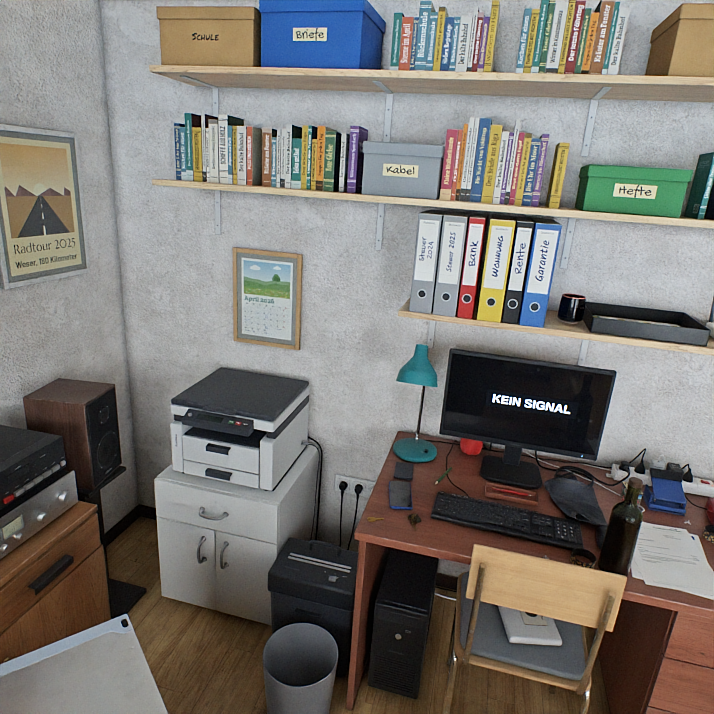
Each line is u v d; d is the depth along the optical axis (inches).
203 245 86.71
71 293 81.90
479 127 64.14
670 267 70.53
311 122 76.70
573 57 60.20
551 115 68.85
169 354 94.63
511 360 70.08
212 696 71.62
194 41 67.24
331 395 88.87
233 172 74.05
